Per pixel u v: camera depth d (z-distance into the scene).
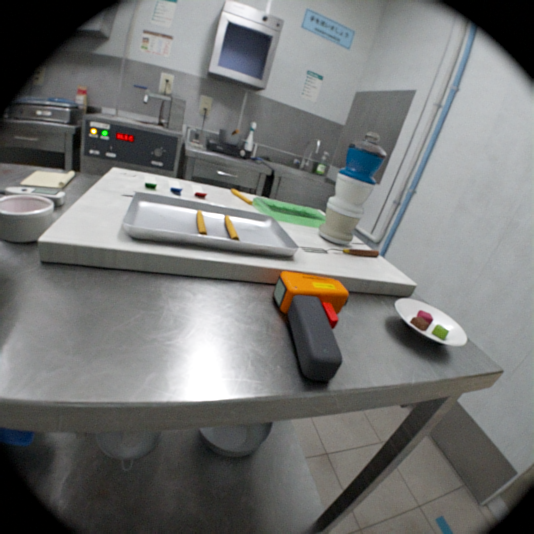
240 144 2.212
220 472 0.762
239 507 0.693
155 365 0.238
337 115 2.331
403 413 1.434
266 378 0.262
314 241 0.581
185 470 0.738
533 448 0.885
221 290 0.373
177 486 0.695
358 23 1.972
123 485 0.652
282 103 2.162
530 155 0.998
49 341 0.222
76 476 0.626
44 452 0.642
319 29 1.932
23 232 0.324
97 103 1.787
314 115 2.280
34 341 0.216
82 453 0.682
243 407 0.240
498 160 1.133
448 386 0.350
